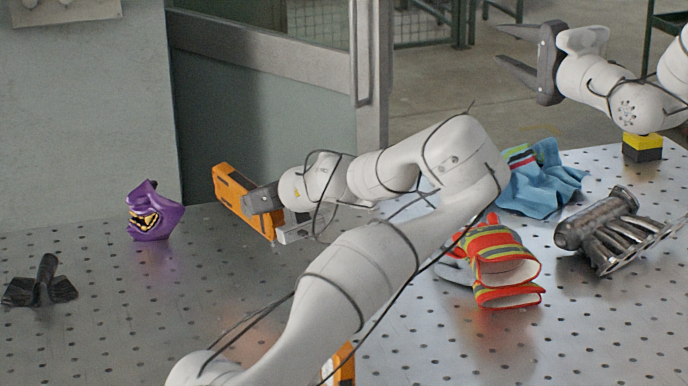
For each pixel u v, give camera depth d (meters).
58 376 1.740
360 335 1.835
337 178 1.551
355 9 2.322
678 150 2.550
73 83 2.455
